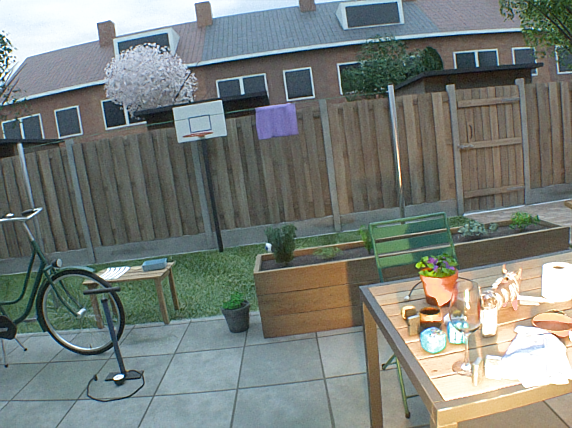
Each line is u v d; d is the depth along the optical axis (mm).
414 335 1130
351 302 2726
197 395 2179
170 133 5391
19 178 5478
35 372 2597
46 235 5631
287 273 2687
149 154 5426
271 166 5460
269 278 2693
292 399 2039
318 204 5554
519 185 5486
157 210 5566
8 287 4899
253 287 3851
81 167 5454
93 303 3234
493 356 858
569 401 1604
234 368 2430
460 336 1029
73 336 3180
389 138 5425
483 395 811
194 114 5071
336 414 1866
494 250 2663
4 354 2717
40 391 2337
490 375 861
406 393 1939
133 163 5448
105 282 2711
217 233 5371
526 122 5326
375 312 1327
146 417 2011
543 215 4876
